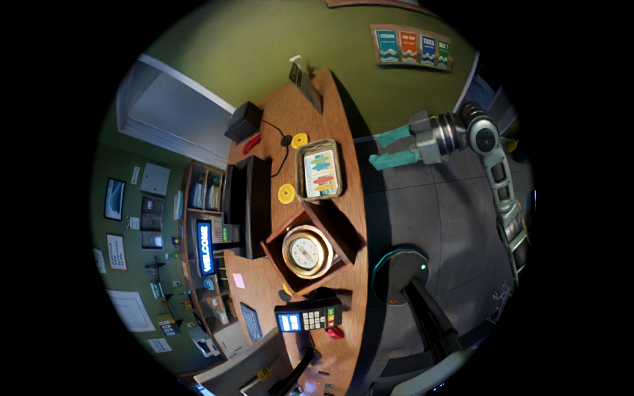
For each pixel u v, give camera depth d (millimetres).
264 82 560
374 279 829
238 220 386
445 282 674
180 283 962
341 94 704
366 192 1208
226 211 330
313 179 415
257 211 414
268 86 598
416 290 549
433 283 747
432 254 831
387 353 665
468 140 74
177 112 763
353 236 351
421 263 693
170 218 1094
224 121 1536
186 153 1022
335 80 588
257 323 423
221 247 291
